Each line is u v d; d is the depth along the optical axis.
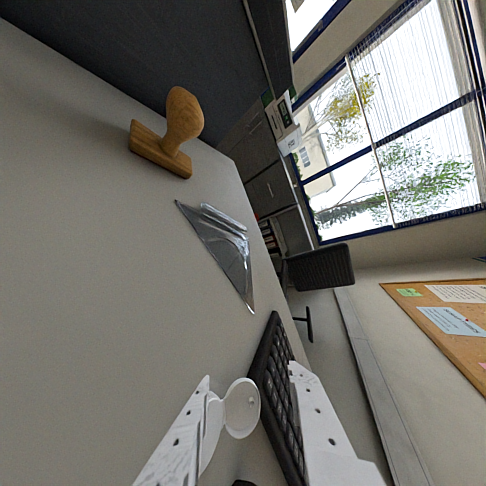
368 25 0.888
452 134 0.849
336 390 0.566
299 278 0.936
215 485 0.090
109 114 0.101
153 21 0.093
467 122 0.806
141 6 0.085
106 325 0.070
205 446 0.084
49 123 0.072
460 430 0.368
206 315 0.126
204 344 0.116
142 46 0.102
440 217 1.007
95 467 0.055
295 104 1.310
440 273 0.922
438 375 0.487
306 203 1.541
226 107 0.180
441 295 0.762
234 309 0.162
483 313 0.598
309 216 1.566
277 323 0.225
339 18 0.949
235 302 0.168
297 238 1.629
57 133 0.074
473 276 0.799
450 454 0.342
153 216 0.110
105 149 0.092
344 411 0.498
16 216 0.056
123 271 0.083
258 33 0.113
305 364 0.327
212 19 0.102
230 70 0.140
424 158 0.947
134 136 0.098
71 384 0.056
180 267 0.118
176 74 0.127
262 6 0.099
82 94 0.089
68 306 0.062
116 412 0.064
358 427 0.449
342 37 0.972
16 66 0.066
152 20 0.092
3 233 0.052
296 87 1.223
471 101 0.799
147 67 0.114
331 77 1.122
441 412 0.409
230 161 0.281
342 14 0.935
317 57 1.082
